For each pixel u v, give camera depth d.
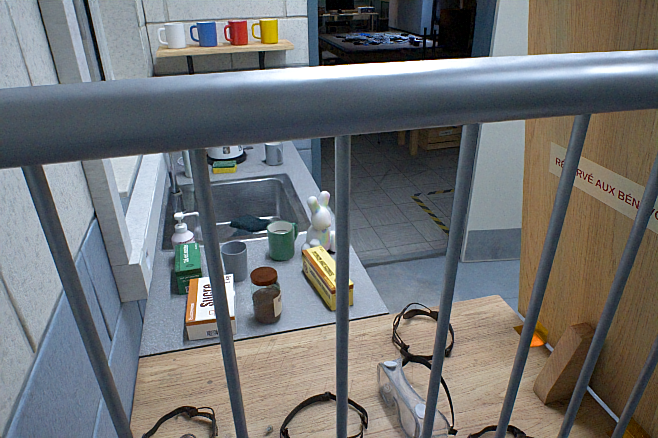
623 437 0.822
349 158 0.165
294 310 1.159
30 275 0.540
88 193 0.818
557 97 0.162
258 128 0.142
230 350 0.191
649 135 0.615
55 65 0.719
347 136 0.159
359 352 1.027
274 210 1.951
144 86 0.134
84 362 0.684
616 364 0.817
